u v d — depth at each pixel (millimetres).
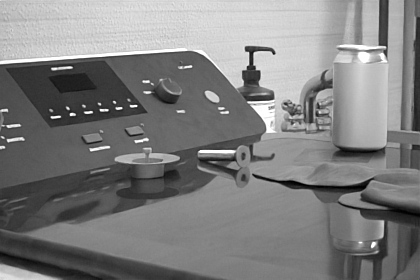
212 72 1306
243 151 962
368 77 1032
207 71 1299
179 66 1263
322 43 1939
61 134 997
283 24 1802
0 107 970
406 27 1931
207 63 1318
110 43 1394
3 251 689
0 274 664
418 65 2001
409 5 1921
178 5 1522
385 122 1056
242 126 1240
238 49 1680
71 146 991
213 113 1221
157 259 612
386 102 1054
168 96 1168
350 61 1034
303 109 1720
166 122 1138
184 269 589
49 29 1286
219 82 1296
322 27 1933
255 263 600
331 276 569
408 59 1940
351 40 2049
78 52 1338
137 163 890
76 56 1134
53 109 1021
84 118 1042
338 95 1052
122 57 1193
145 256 619
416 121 2023
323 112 1756
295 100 1868
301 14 1856
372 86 1034
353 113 1041
